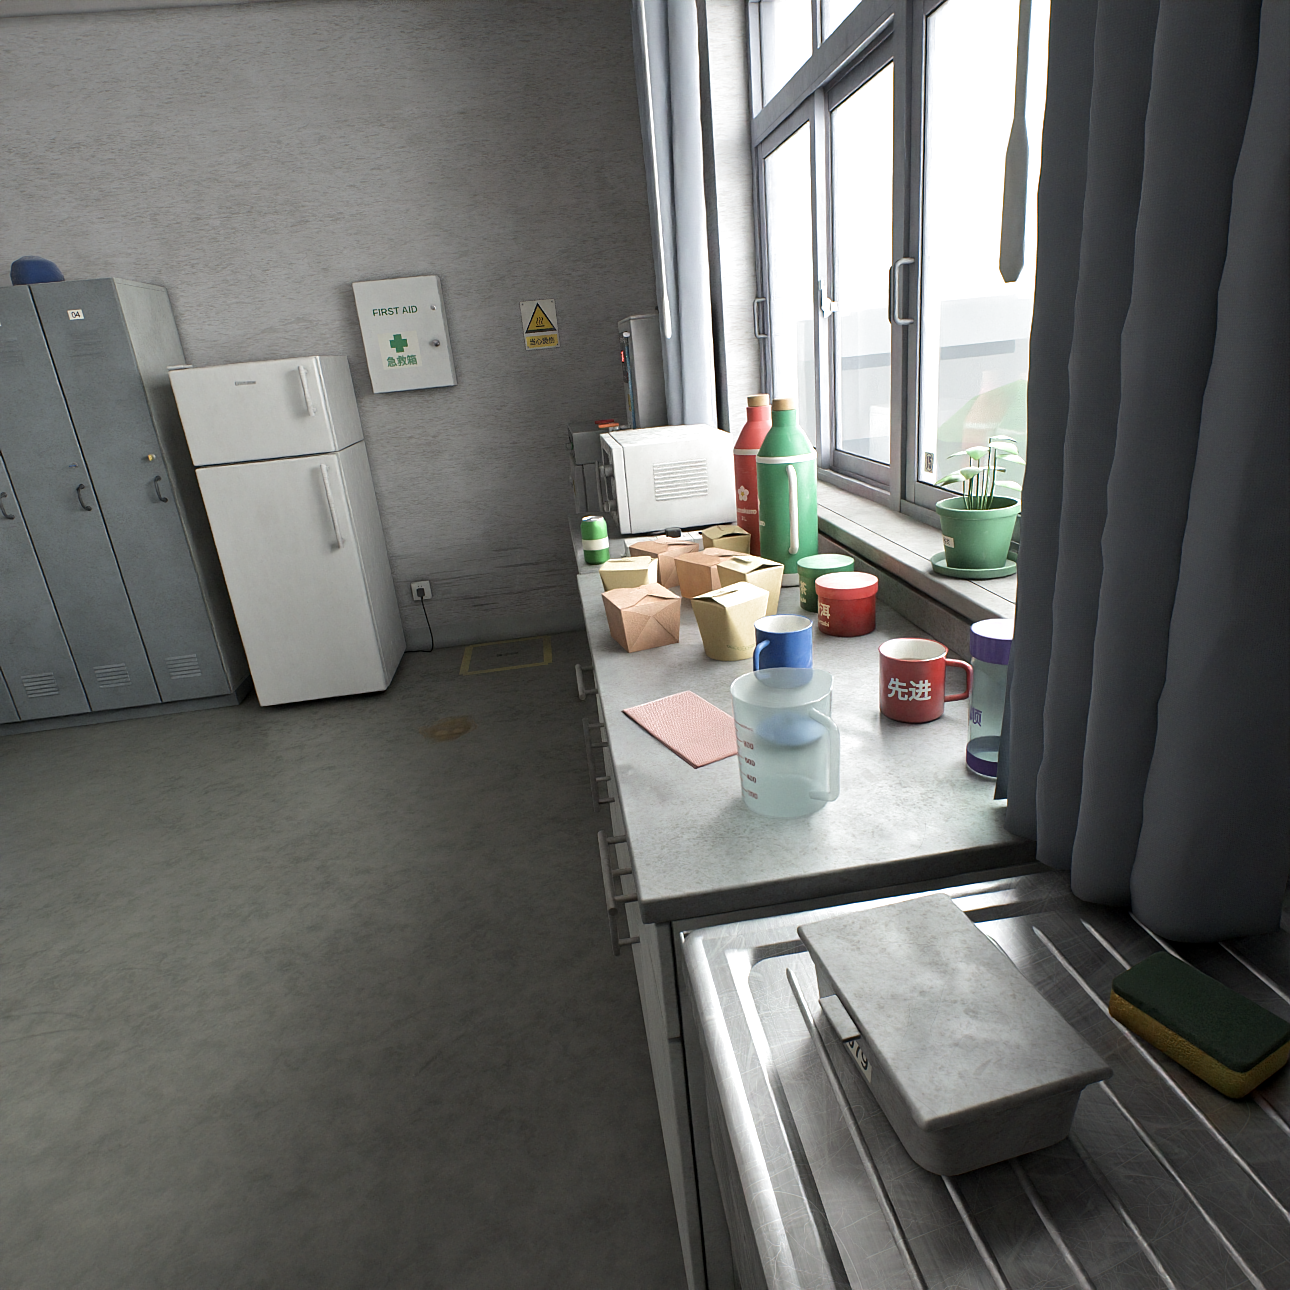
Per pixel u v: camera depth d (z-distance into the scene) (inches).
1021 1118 20.06
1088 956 27.12
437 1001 73.98
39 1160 62.23
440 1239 53.73
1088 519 26.41
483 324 148.96
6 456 128.50
